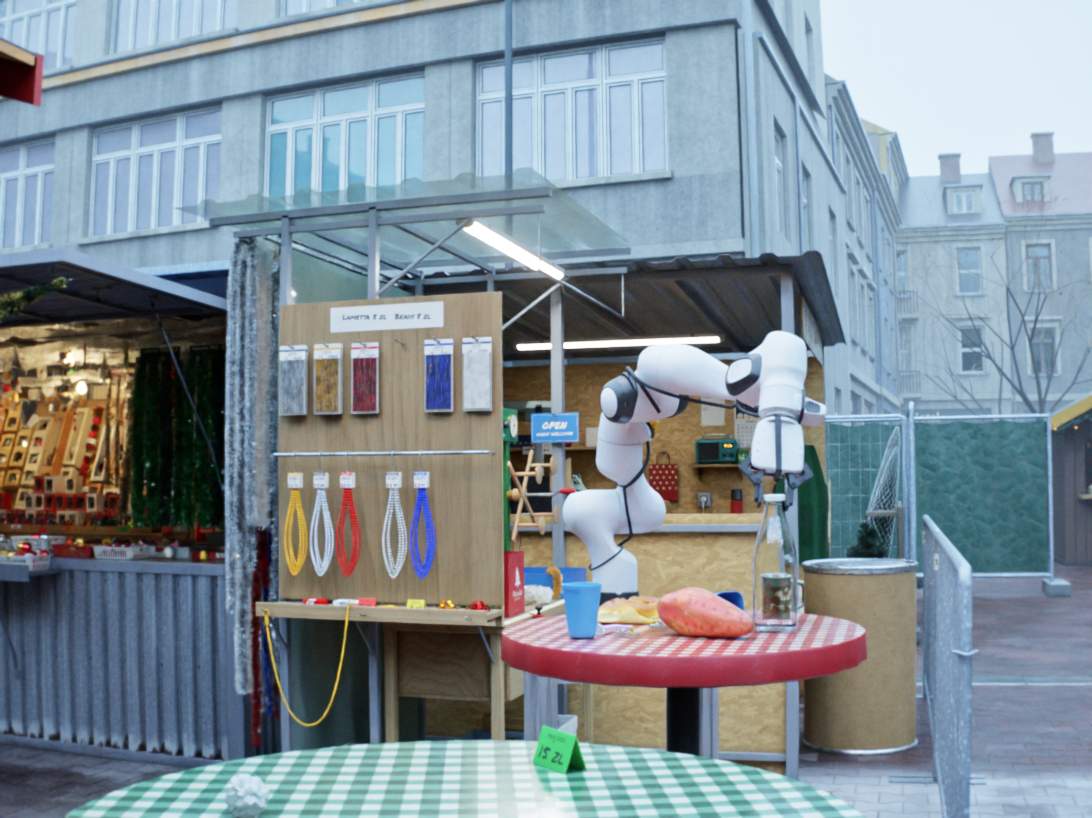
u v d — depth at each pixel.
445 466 3.866
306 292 4.313
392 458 3.839
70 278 4.528
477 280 5.205
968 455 12.576
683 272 5.148
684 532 5.137
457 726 5.380
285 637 4.017
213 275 5.340
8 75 2.209
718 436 7.351
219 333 6.932
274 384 4.207
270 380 4.306
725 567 5.079
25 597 5.513
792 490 2.221
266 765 1.169
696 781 1.108
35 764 5.139
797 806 1.011
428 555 3.811
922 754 5.366
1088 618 10.055
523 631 2.245
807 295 5.731
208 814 0.985
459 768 1.169
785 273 5.024
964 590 3.066
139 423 5.518
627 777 1.129
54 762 5.201
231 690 5.159
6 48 2.103
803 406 2.252
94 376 7.629
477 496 3.829
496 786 1.099
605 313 6.131
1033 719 6.008
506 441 4.913
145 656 5.298
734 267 5.086
